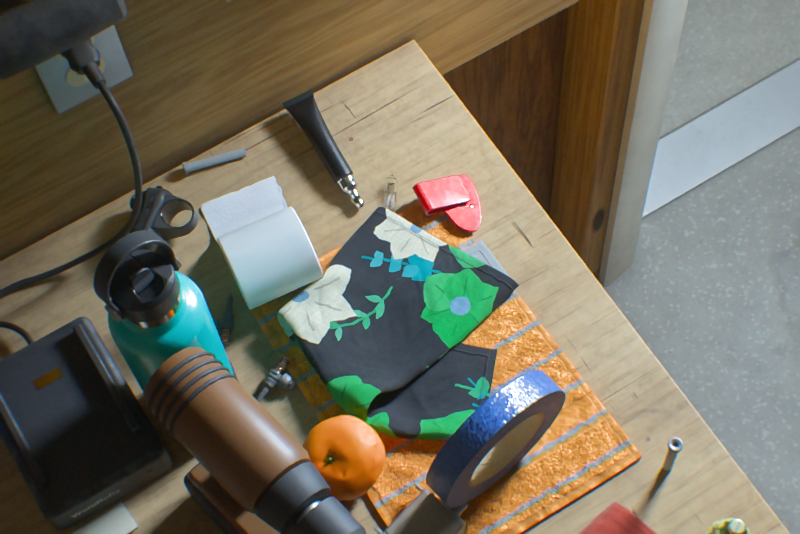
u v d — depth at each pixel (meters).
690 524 1.247
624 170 1.994
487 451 1.170
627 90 1.835
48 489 1.236
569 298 1.339
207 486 1.209
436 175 1.398
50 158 1.305
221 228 1.383
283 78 1.403
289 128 1.427
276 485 1.046
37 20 1.025
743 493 1.256
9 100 1.212
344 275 1.336
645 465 1.270
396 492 1.266
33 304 1.361
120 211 1.398
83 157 1.330
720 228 2.359
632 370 1.307
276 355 1.329
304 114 1.409
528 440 1.242
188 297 1.128
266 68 1.374
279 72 1.391
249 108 1.412
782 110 2.439
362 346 1.311
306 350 1.304
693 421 1.285
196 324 1.125
